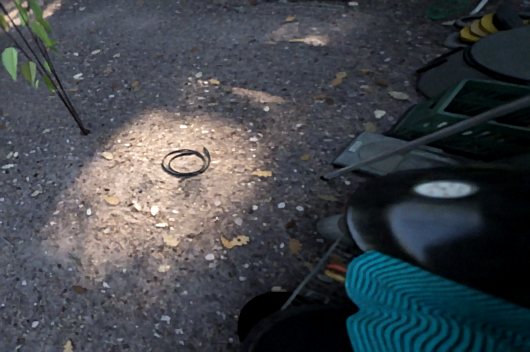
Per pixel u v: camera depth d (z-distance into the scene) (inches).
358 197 16.60
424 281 12.74
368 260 14.44
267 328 13.10
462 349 11.26
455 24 35.25
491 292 11.03
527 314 10.53
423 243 12.56
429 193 13.15
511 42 25.46
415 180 14.49
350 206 16.56
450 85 27.38
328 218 23.78
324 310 14.19
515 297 10.61
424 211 12.99
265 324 13.72
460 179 13.14
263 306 21.95
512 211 11.00
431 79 29.17
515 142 22.51
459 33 33.95
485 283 11.09
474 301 11.51
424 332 11.88
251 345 13.03
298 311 13.42
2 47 66.55
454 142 24.86
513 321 11.10
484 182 12.35
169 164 32.66
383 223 14.19
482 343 10.90
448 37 33.99
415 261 12.80
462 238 11.62
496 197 11.55
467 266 11.42
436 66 29.17
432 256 12.26
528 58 24.21
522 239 10.45
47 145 40.51
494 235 10.95
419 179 14.40
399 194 14.34
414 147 18.09
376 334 13.06
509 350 10.73
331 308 13.01
